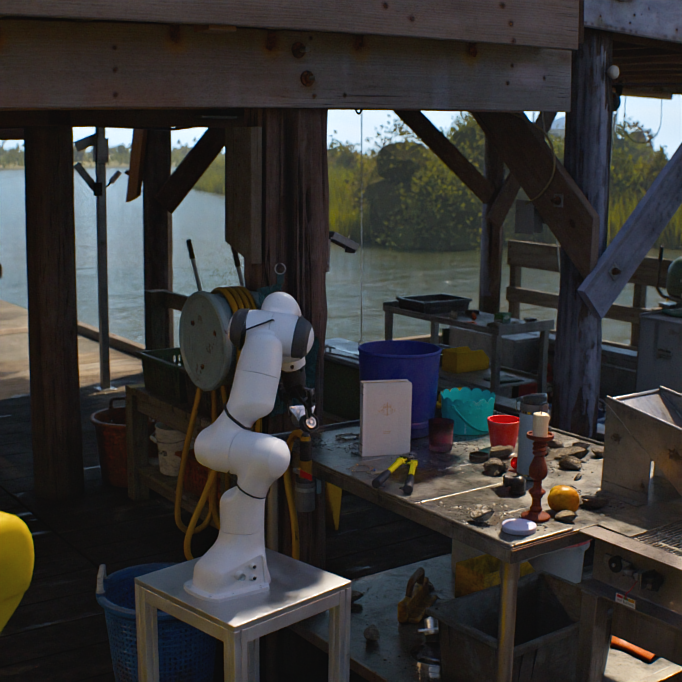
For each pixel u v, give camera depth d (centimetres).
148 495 577.1
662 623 262.5
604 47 482.2
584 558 500.3
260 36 338.1
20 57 295.7
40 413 567.0
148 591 268.8
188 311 366.3
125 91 315.4
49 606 439.6
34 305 557.8
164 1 290.8
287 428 373.0
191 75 326.7
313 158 361.1
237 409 263.5
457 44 383.9
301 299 366.5
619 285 493.8
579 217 488.0
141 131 845.2
